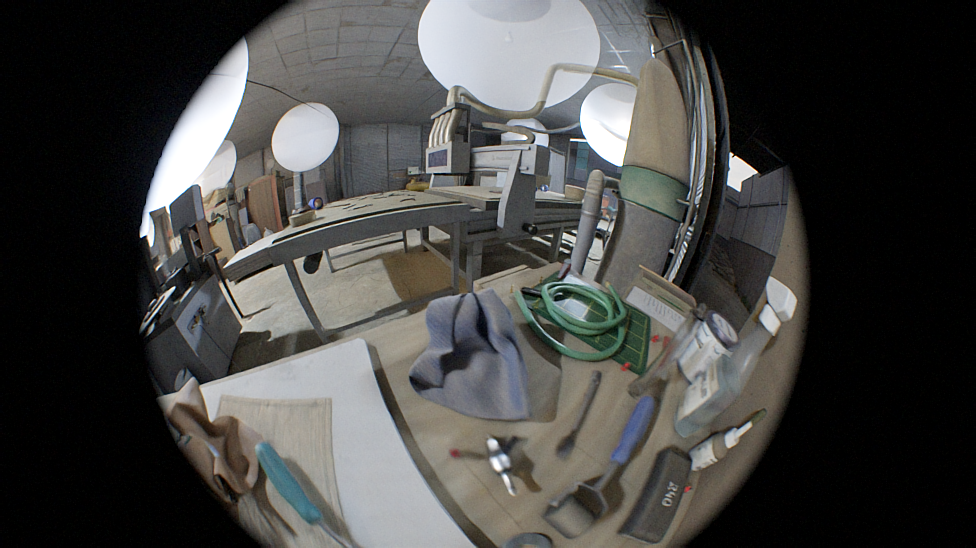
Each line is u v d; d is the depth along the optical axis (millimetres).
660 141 480
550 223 2014
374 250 2712
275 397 141
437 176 2347
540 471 132
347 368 219
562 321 323
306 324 1306
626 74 794
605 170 8853
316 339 1194
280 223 4373
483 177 4442
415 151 9022
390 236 3268
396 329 310
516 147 1219
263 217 3783
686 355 197
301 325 1283
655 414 155
